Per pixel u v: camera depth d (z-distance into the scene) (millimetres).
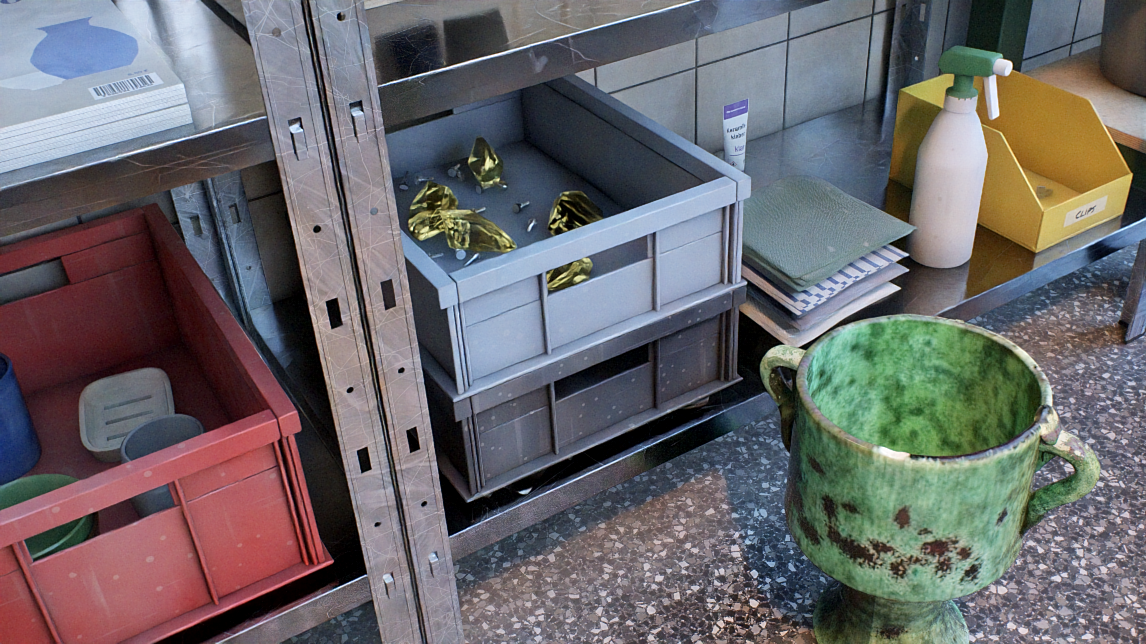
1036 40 1810
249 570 902
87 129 669
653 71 1432
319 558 922
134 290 1142
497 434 978
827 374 1011
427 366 956
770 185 1267
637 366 1034
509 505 991
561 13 830
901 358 1028
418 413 877
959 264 1267
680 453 1076
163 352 1185
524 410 981
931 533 888
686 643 1094
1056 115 1376
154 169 683
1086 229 1318
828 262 1146
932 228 1244
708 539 1205
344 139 735
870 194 1416
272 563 911
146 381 1130
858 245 1170
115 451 1032
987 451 850
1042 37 1814
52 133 661
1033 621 1095
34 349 1115
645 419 1056
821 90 1605
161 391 1118
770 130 1589
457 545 973
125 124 679
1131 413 1338
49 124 657
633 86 1428
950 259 1259
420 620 995
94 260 1106
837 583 1107
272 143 715
